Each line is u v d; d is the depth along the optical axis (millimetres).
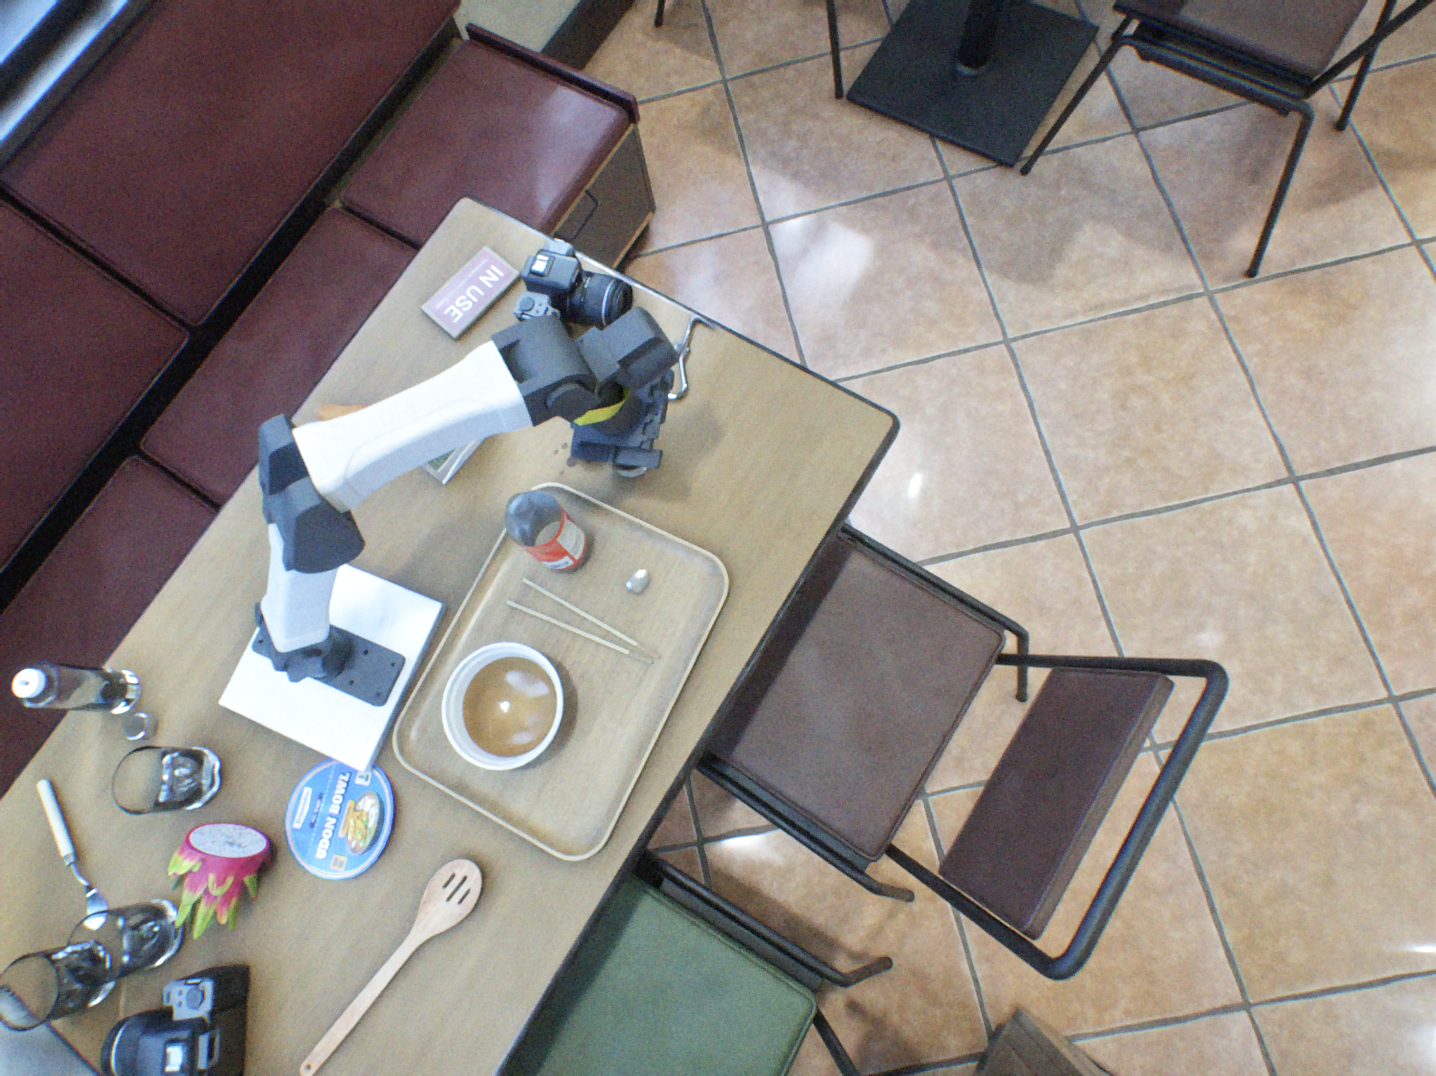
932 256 1905
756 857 1602
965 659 1206
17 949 1005
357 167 1673
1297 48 1412
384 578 1079
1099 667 978
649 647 1007
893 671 1213
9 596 1510
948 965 1513
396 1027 930
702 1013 1122
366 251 1570
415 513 1098
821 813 1172
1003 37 2015
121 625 1419
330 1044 924
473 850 972
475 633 1039
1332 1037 1414
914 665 1211
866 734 1193
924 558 1719
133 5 1145
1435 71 1879
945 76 2005
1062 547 1691
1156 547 1669
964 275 1883
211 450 1494
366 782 1008
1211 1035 1436
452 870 954
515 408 683
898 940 1534
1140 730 844
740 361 1101
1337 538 1632
